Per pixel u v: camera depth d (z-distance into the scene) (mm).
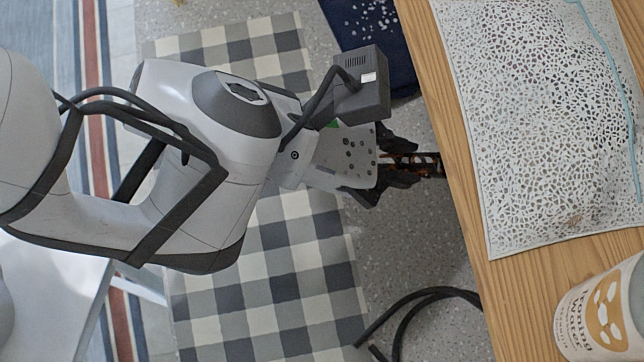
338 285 929
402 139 794
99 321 1774
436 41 580
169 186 555
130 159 1957
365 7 1041
